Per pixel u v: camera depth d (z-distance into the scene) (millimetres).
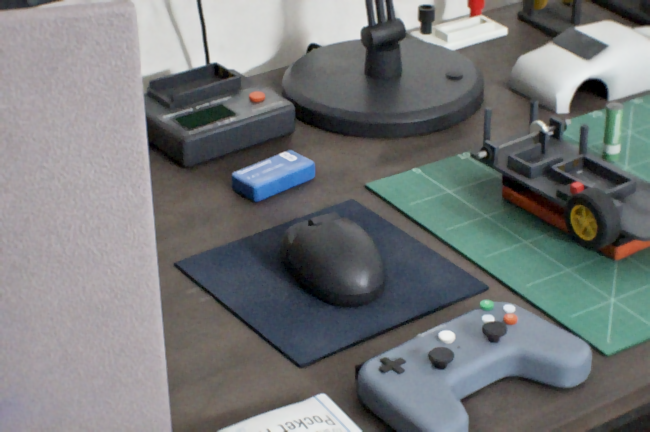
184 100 1300
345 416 941
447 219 1177
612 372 996
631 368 1000
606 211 1060
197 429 949
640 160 1261
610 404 970
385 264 1118
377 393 944
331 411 945
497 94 1390
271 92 1322
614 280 1093
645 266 1109
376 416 958
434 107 1317
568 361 967
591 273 1102
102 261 818
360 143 1305
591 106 1364
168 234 1170
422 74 1376
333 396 978
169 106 1295
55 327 833
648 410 1020
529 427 945
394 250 1136
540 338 987
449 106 1323
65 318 831
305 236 1089
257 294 1084
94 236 810
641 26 1532
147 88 1322
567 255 1125
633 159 1263
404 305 1068
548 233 1155
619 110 1237
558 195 1129
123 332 844
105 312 835
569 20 1528
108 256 818
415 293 1082
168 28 1399
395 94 1339
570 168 1166
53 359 842
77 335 838
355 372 973
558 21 1526
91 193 797
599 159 1185
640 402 989
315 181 1244
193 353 1024
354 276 1057
